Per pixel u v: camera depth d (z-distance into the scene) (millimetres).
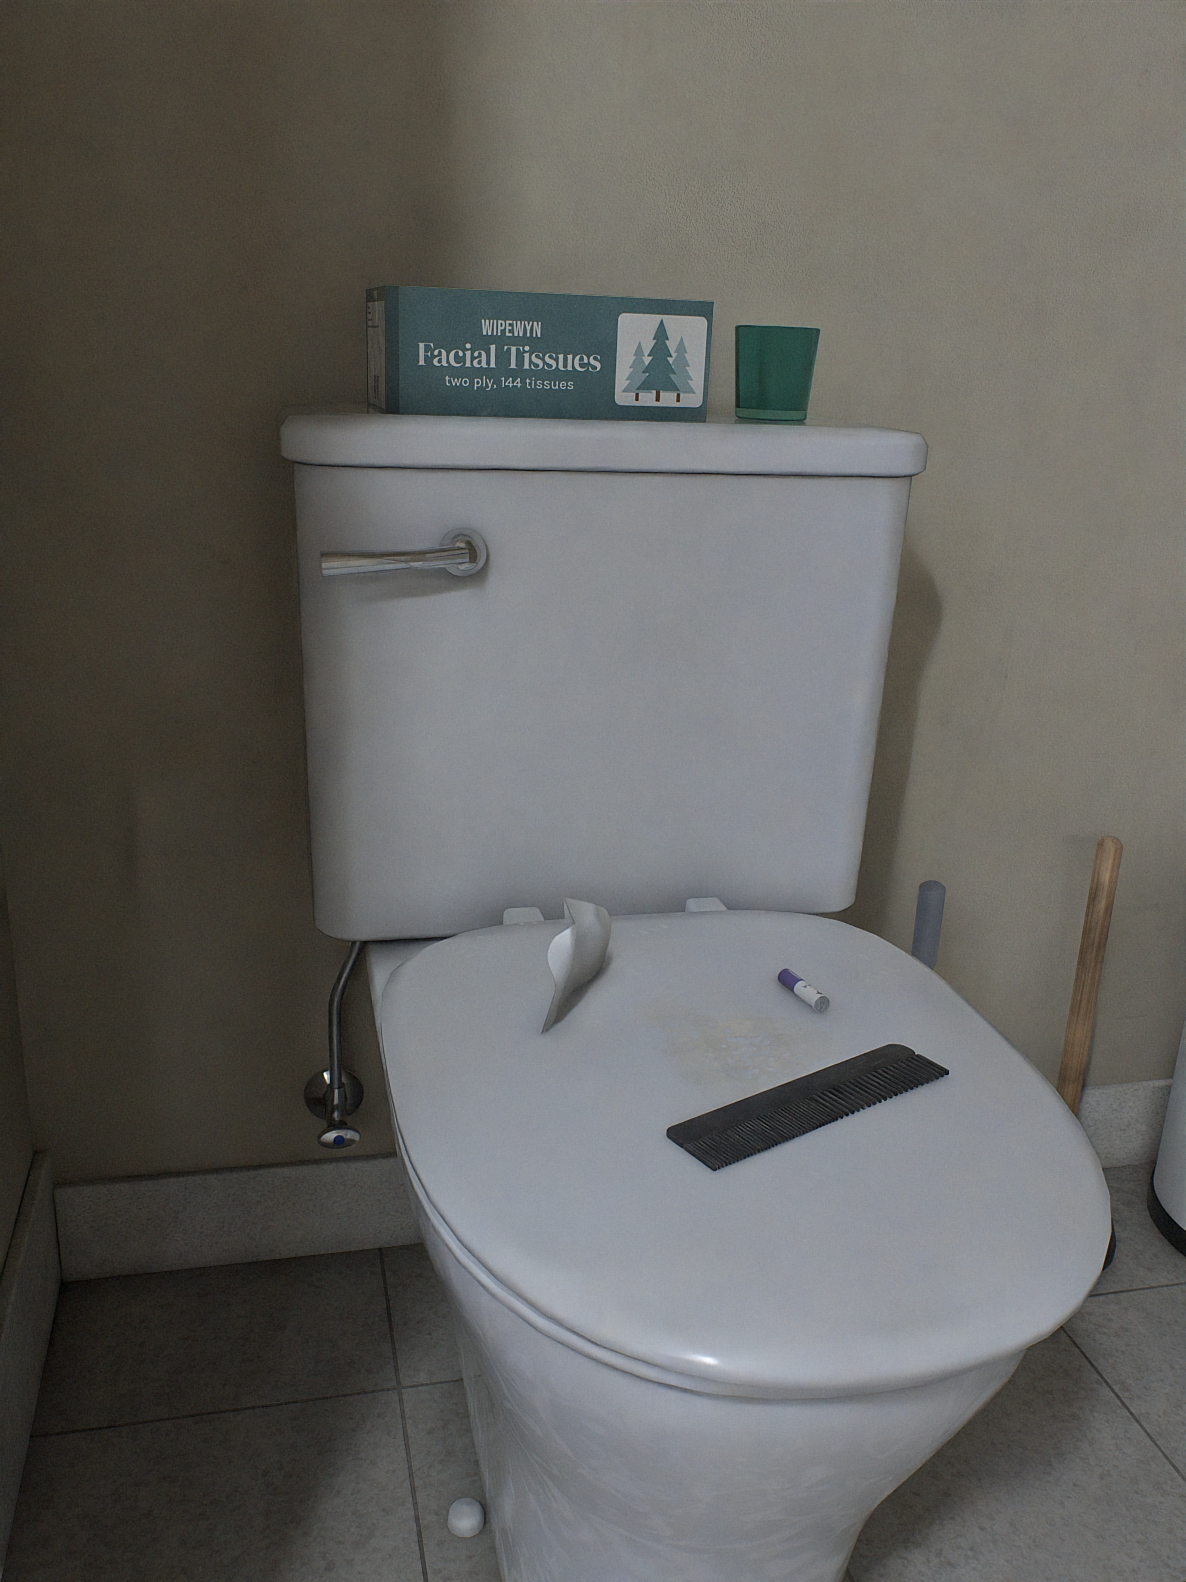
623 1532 734
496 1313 663
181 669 1117
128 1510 1020
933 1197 659
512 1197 651
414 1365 1175
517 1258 616
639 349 953
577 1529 774
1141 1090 1478
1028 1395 1170
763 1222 635
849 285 1141
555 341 936
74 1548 987
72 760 1120
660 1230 627
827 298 1141
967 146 1127
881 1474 666
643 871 1046
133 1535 999
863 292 1146
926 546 1232
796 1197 654
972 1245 628
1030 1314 595
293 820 1179
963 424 1203
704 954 909
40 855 1139
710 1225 632
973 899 1365
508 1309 631
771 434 950
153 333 1033
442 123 1032
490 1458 991
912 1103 740
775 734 1032
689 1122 705
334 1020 1188
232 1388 1141
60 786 1125
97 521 1066
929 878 1345
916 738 1292
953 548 1239
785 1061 777
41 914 1155
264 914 1200
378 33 1004
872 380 1172
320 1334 1207
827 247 1127
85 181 991
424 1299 1256
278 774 1163
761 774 1041
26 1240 1102
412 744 970
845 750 1050
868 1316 581
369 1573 977
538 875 1027
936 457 1207
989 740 1311
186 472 1070
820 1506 681
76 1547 988
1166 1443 1124
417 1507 1033
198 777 1148
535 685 976
